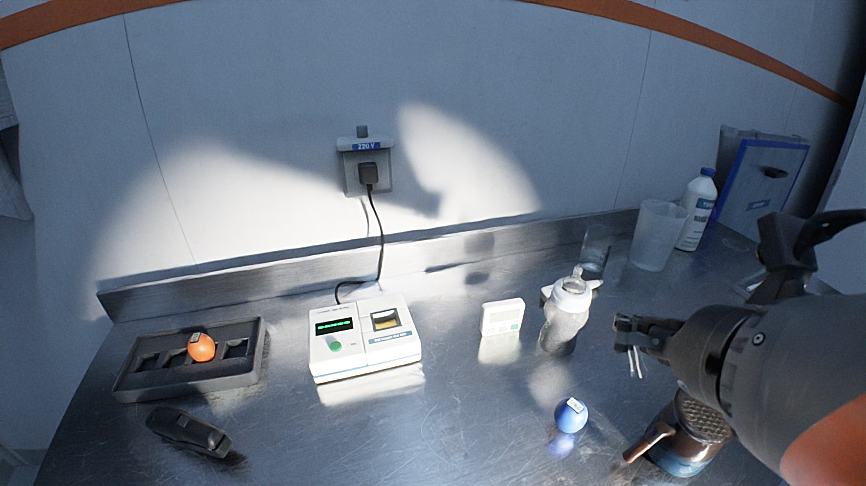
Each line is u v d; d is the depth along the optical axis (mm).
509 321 557
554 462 369
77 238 504
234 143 550
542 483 347
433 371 499
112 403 387
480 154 734
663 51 748
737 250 839
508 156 760
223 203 595
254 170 587
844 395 76
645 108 823
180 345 485
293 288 649
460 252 747
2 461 583
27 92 351
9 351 520
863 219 109
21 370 554
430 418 428
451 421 424
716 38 779
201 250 622
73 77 382
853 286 1204
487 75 647
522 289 684
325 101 572
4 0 262
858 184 1129
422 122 654
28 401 597
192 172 545
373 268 690
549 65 677
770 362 119
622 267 759
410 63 588
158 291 546
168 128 493
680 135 922
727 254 818
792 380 103
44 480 255
